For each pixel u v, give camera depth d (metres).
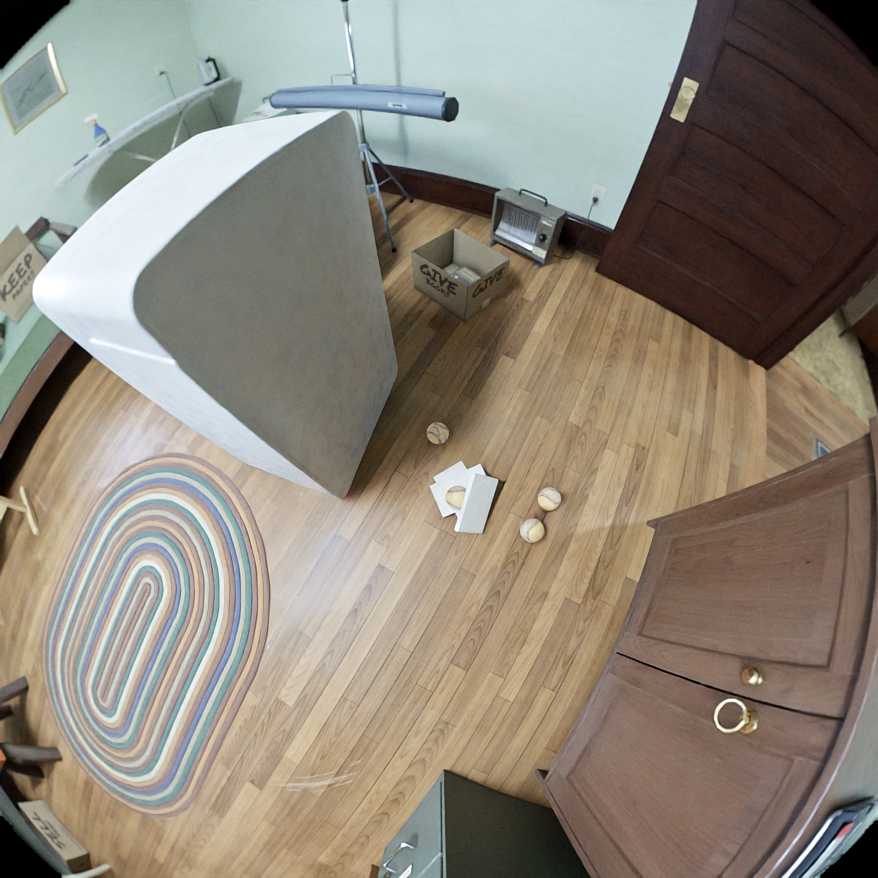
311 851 0.553
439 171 1.518
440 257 1.365
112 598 0.845
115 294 0.229
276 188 0.352
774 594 0.383
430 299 1.365
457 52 0.895
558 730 0.747
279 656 0.830
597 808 0.418
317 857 0.544
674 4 0.351
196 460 1.067
